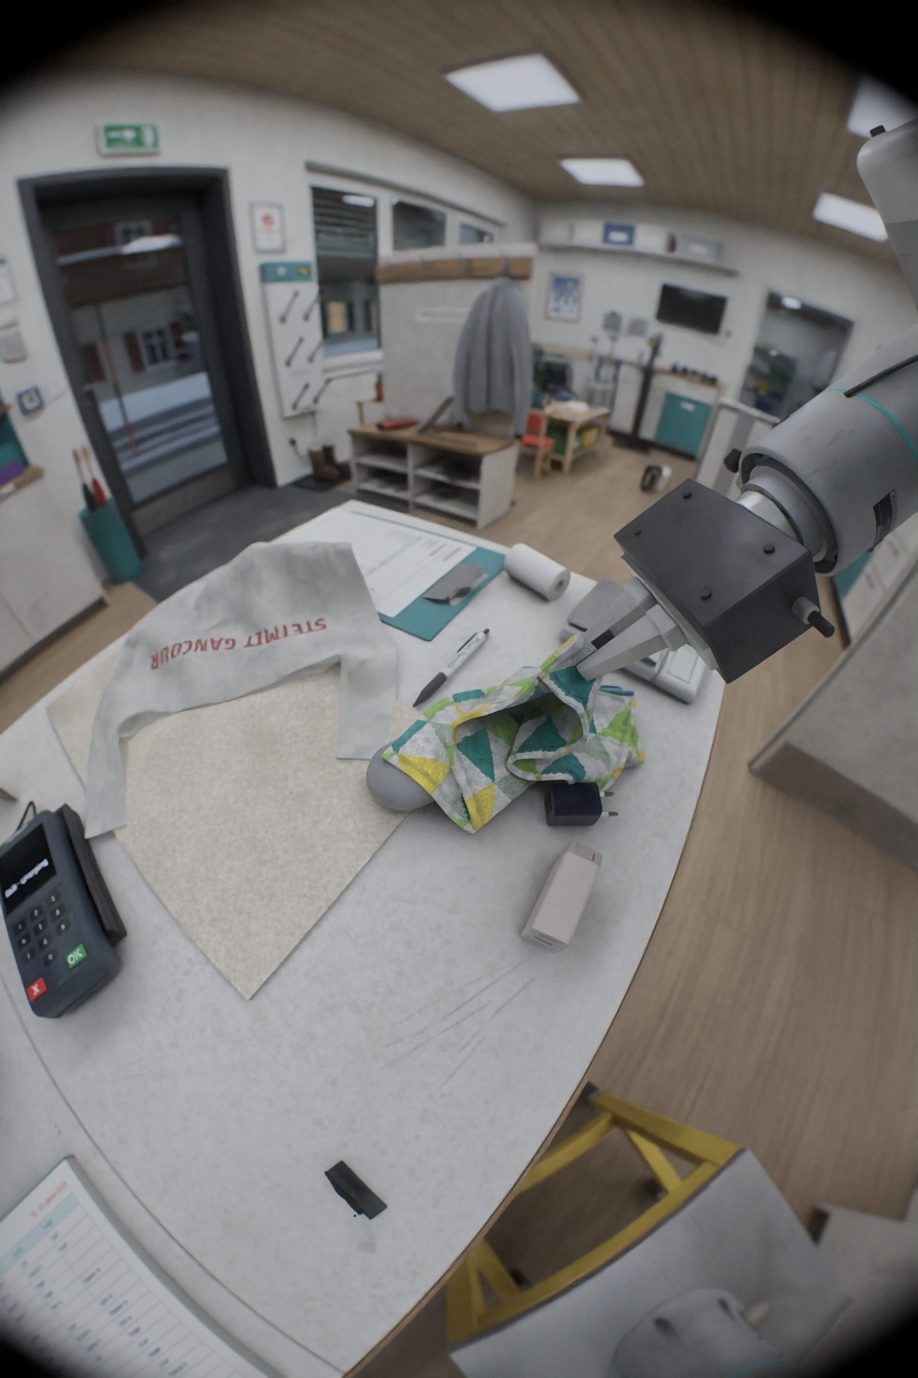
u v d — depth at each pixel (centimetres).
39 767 33.5
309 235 168.3
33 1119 13.9
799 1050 65.0
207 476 242.0
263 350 196.6
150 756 34.8
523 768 32.0
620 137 117.0
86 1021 19.8
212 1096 18.4
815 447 14.6
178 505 235.4
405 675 42.6
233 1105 18.2
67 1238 8.4
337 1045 21.6
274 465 255.3
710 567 19.2
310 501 246.8
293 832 30.9
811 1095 56.7
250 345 187.2
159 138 64.5
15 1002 19.1
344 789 33.6
